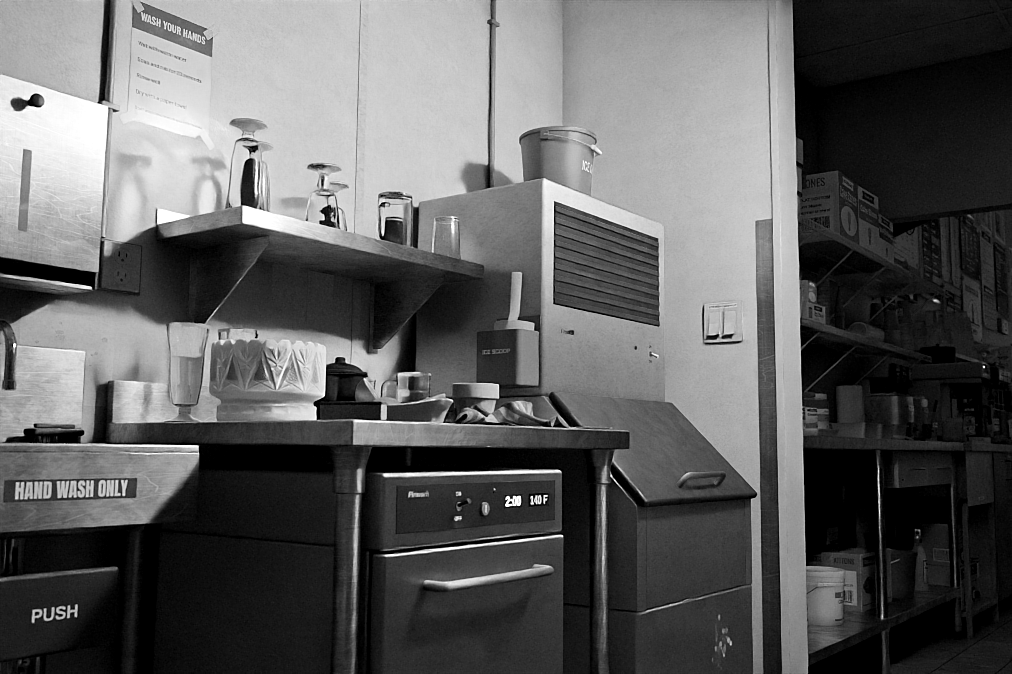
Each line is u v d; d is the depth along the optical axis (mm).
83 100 1749
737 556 2503
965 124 4744
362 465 1514
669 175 2954
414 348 2579
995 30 4465
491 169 2869
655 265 2756
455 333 2468
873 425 3952
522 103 3037
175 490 1547
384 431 1523
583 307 2444
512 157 2978
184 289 2031
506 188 2414
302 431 1534
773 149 2756
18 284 1702
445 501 1642
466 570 1670
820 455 4144
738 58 2854
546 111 3141
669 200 2946
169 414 1954
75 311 1839
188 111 2063
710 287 2839
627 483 2140
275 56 2262
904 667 3995
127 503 1480
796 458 2714
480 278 2384
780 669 2611
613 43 3120
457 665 1637
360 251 2070
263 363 1682
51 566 1774
